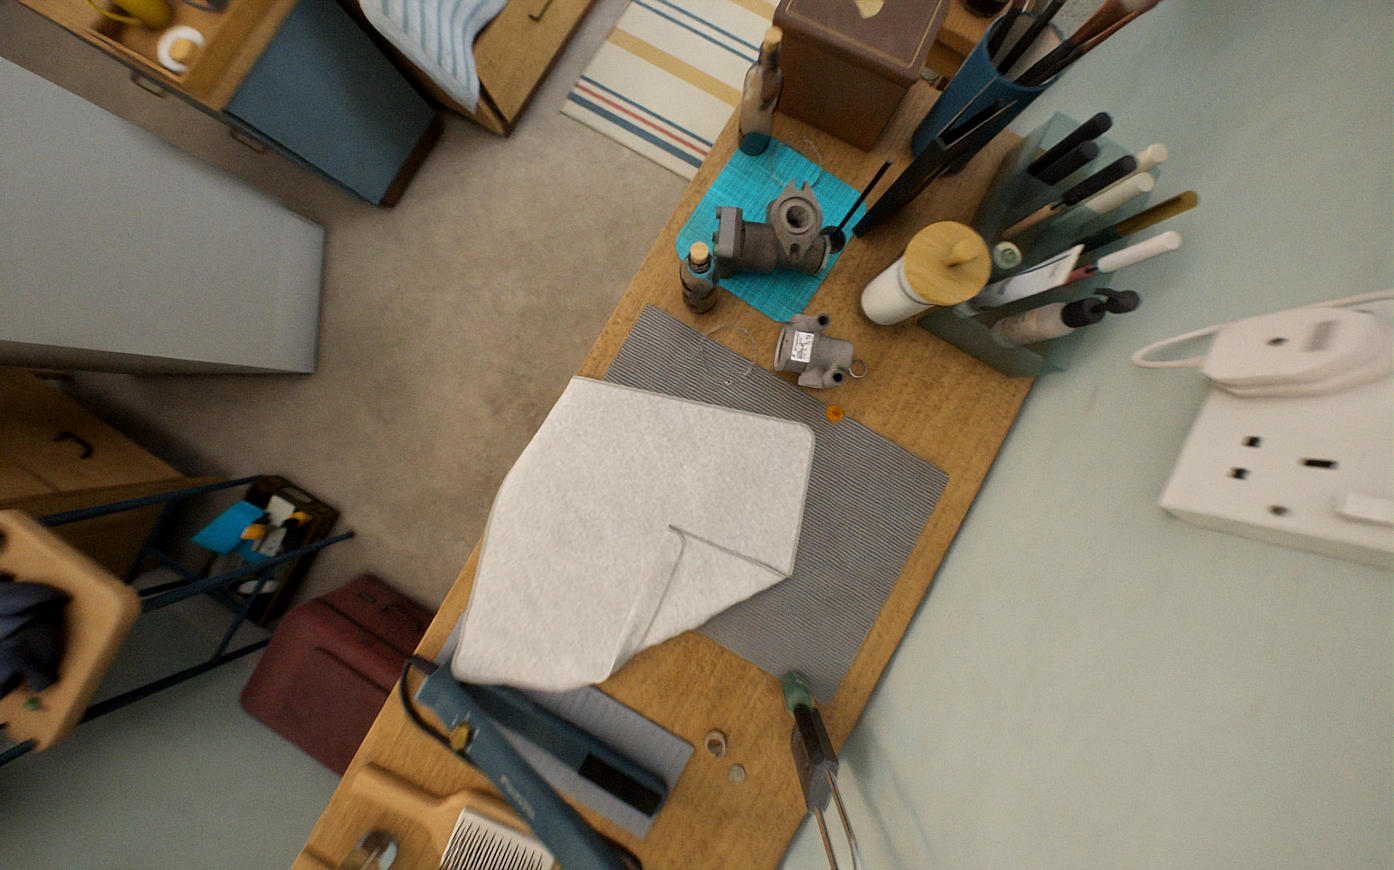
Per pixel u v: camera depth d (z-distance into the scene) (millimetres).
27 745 600
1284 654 145
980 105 267
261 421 1096
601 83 1147
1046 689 216
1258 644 153
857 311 337
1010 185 344
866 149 343
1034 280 255
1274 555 161
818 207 262
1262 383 168
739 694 319
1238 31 322
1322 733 128
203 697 859
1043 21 243
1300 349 154
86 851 596
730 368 331
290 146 830
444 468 1086
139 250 739
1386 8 217
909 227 342
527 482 326
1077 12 550
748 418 327
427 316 1112
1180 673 170
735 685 319
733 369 331
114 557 913
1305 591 148
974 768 228
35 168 608
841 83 295
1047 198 343
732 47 1153
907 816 249
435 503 1080
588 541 322
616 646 312
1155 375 249
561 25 1056
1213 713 154
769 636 318
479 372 1101
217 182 865
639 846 312
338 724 838
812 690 315
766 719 318
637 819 310
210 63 661
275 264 995
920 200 343
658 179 1133
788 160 344
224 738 817
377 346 1107
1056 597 237
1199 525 187
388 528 1077
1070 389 307
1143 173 267
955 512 327
